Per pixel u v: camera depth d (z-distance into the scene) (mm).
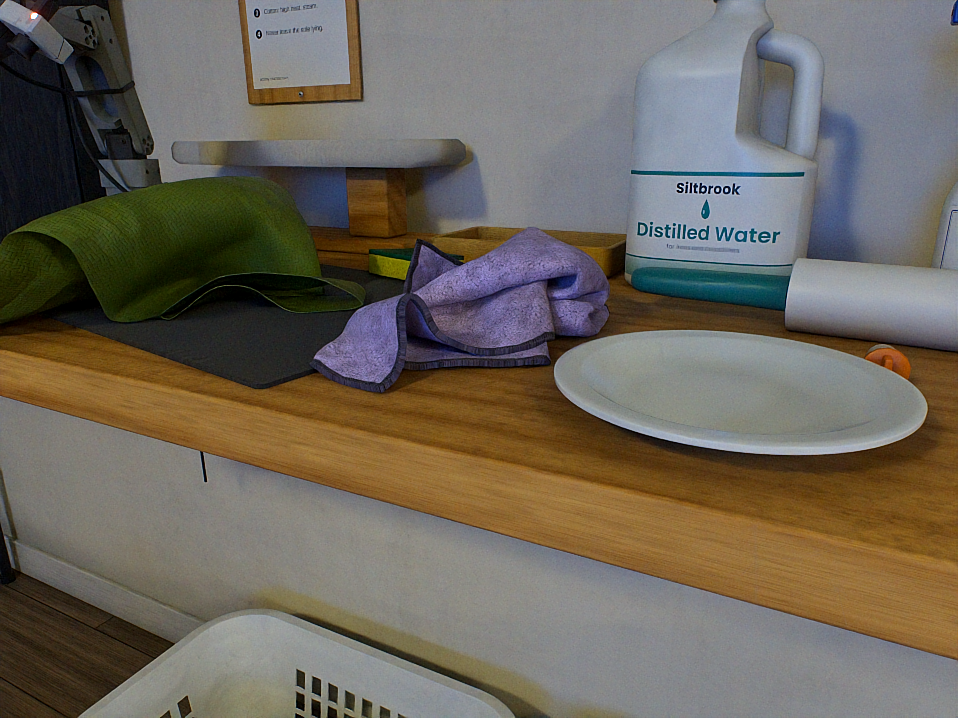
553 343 449
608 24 734
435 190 887
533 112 799
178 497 1339
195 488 1305
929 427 315
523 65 789
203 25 991
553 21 760
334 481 332
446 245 723
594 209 797
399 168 820
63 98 994
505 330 422
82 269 435
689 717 926
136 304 508
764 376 362
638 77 568
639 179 580
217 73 1003
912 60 622
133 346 449
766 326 486
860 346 438
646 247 588
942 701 765
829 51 649
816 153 677
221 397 359
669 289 503
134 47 1067
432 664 1133
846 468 276
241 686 1157
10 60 1024
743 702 882
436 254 534
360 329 409
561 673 1010
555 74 775
